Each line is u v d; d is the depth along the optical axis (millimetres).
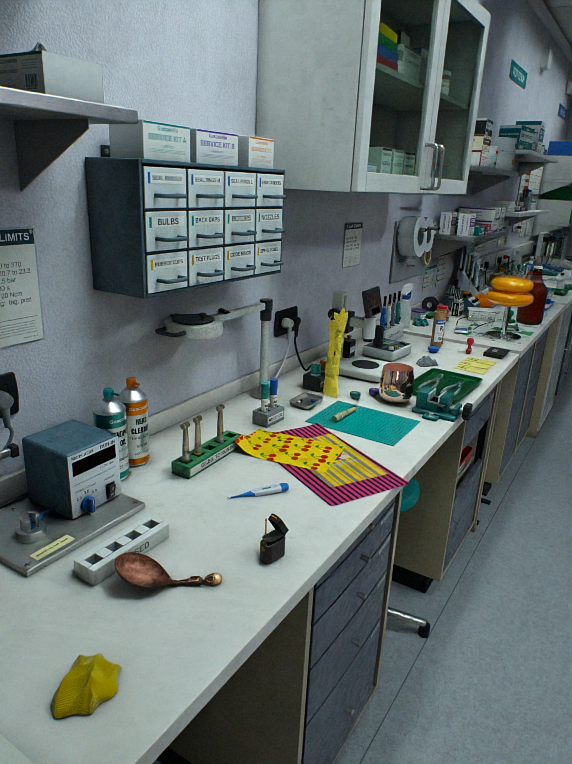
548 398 3881
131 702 719
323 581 1199
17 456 1045
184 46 1303
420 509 2208
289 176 1563
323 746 1420
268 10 1473
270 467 1324
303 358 2062
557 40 4528
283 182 1487
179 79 1311
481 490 2648
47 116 906
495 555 2560
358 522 1125
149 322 1392
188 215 1210
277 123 1541
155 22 1221
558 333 3595
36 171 1006
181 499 1176
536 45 4064
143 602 888
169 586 925
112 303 1282
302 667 1195
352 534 1098
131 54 1186
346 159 1467
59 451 1036
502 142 3221
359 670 1546
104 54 1132
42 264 1114
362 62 1385
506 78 3592
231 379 1737
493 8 3093
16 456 1042
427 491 2172
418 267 2903
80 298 1206
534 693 1863
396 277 2675
